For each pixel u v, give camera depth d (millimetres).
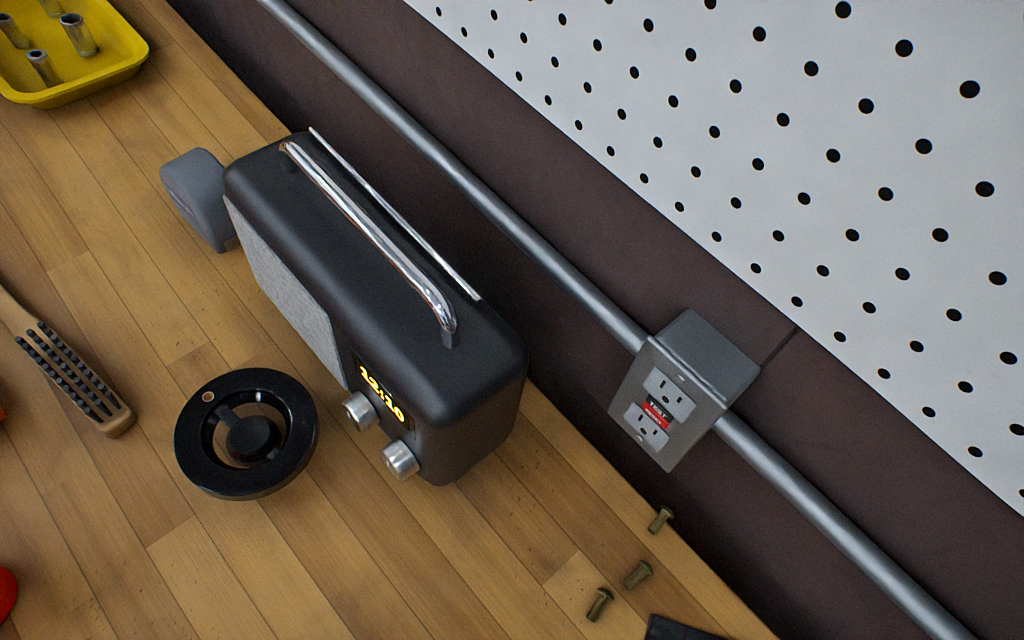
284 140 469
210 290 570
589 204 424
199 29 870
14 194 602
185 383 521
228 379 485
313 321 448
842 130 249
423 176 589
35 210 595
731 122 286
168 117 677
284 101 763
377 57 534
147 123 669
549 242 486
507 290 585
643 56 304
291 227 426
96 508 461
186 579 443
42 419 491
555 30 338
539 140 428
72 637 417
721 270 365
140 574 441
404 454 439
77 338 530
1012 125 203
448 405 374
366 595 452
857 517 389
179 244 592
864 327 291
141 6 773
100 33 734
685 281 393
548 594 466
